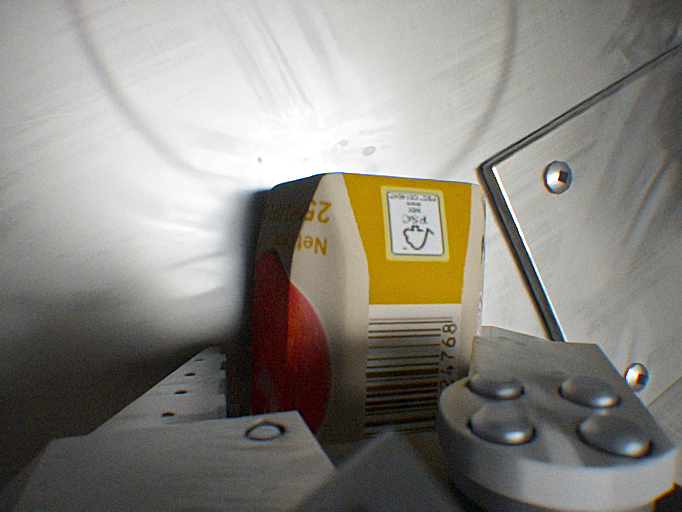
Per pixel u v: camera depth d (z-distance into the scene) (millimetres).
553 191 154
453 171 149
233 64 125
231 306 129
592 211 161
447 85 146
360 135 138
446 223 97
